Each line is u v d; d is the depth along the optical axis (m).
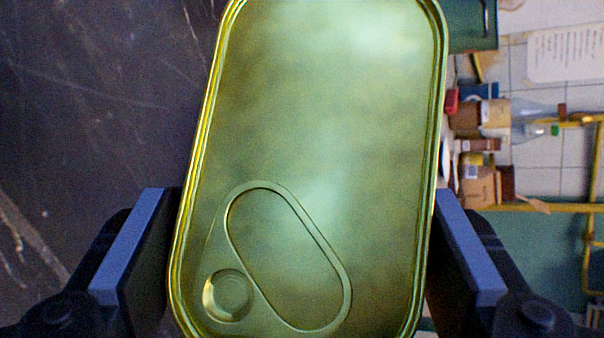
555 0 1.129
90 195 0.280
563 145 1.419
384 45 0.112
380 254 0.101
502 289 0.078
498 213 1.674
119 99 0.303
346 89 0.111
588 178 1.462
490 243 0.096
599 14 1.119
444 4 1.011
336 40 0.114
